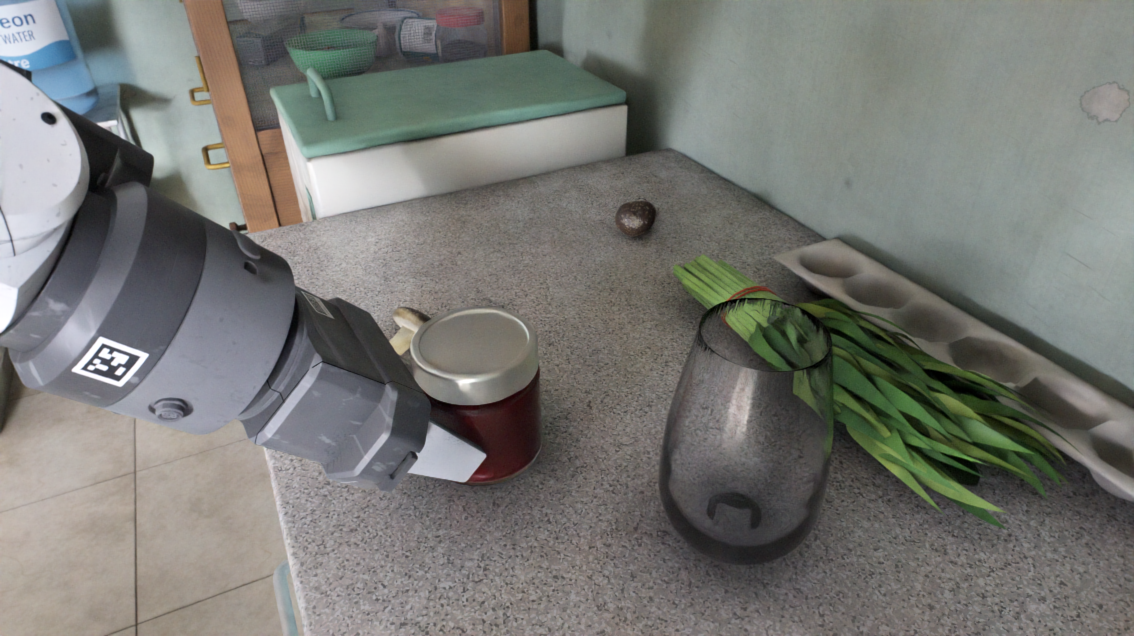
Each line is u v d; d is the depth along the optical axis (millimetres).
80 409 1726
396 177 756
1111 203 459
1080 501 419
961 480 413
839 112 638
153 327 267
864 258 602
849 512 415
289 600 484
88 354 258
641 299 603
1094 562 385
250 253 306
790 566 385
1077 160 470
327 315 369
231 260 295
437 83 856
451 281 631
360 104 795
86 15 1777
